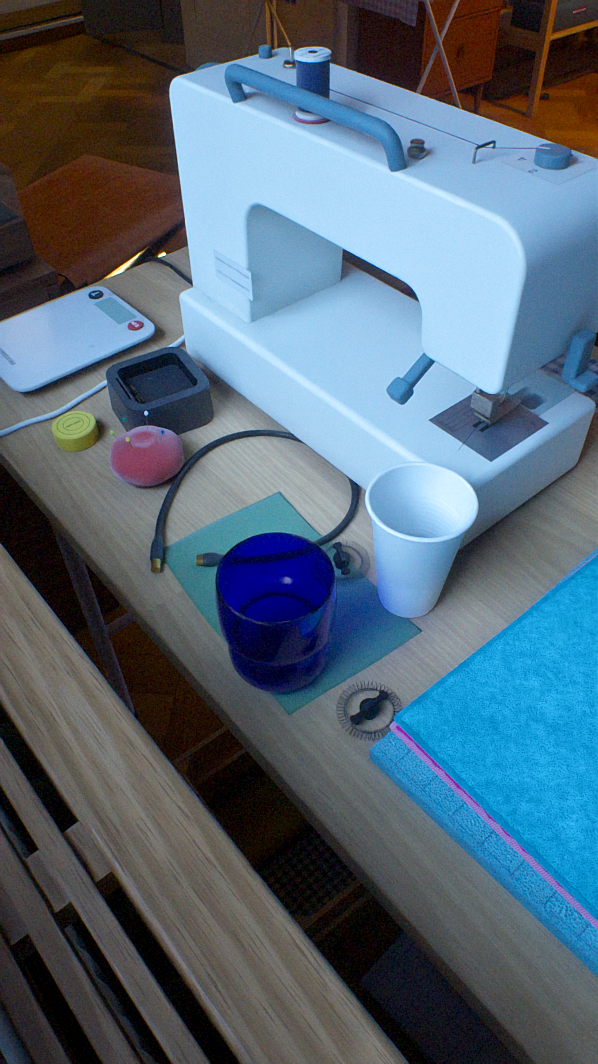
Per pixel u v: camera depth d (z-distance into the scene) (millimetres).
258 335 760
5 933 334
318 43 3211
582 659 582
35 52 4074
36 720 397
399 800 530
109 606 1555
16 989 314
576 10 3136
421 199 518
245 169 653
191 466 760
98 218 1758
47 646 428
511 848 493
